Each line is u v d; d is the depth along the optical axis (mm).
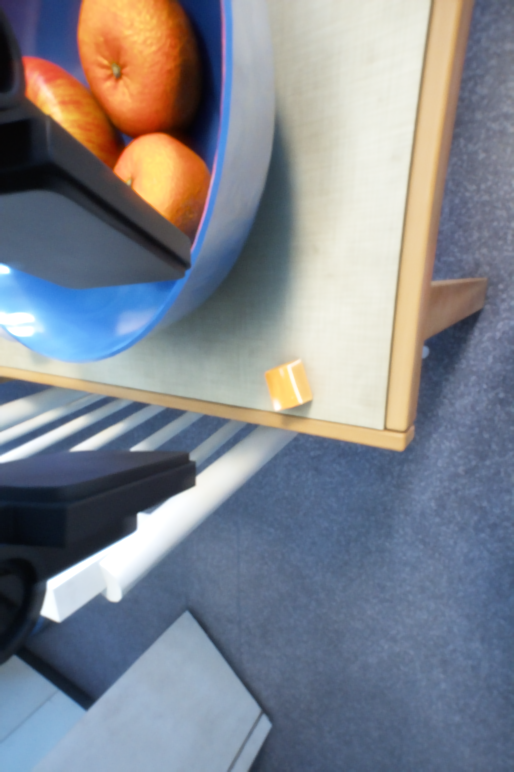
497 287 823
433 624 1067
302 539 1225
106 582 242
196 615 1583
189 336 307
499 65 758
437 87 195
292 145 234
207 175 238
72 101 224
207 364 305
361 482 1076
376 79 206
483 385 874
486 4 753
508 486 897
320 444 1114
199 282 189
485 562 961
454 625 1038
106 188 60
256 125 170
